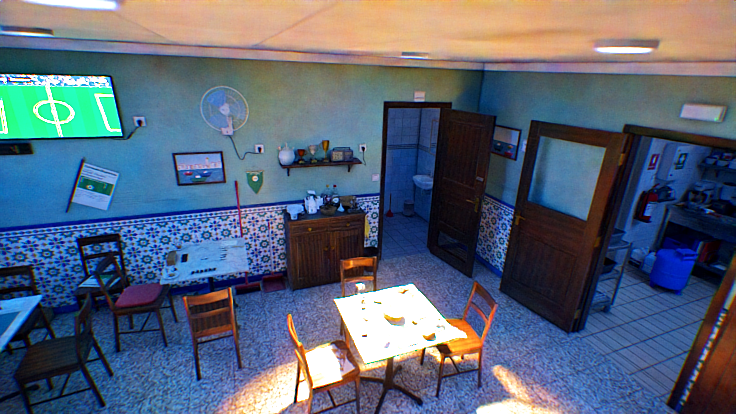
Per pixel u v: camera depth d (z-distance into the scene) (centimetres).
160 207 370.4
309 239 403.5
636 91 291.9
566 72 349.2
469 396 293.8
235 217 403.3
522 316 394.7
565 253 358.9
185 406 275.0
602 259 346.6
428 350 340.7
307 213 410.7
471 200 438.2
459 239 467.2
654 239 527.0
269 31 165.8
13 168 314.8
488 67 446.2
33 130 305.6
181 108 347.1
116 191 350.5
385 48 254.5
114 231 362.0
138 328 353.1
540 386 306.2
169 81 336.0
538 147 390.1
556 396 297.2
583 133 324.6
